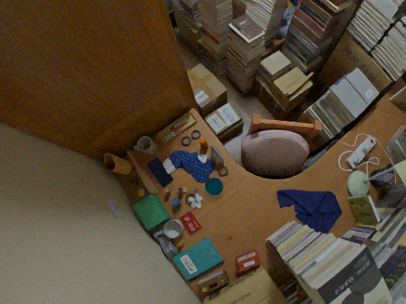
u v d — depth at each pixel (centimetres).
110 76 67.0
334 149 106.7
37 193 50.8
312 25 114.5
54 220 51.1
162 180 113.3
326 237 55.6
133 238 88.3
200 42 181.8
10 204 38.7
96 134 88.7
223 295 85.3
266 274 85.3
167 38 67.4
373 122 106.6
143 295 63.7
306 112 134.6
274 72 152.6
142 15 53.6
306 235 67.5
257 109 196.4
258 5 136.0
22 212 41.2
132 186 115.6
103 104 76.3
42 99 55.1
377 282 33.5
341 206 99.5
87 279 47.2
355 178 98.1
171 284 87.4
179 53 79.6
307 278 43.2
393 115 105.5
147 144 119.3
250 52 141.6
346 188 101.2
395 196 82.0
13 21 31.0
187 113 118.8
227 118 174.8
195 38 185.5
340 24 127.4
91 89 66.2
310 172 105.9
